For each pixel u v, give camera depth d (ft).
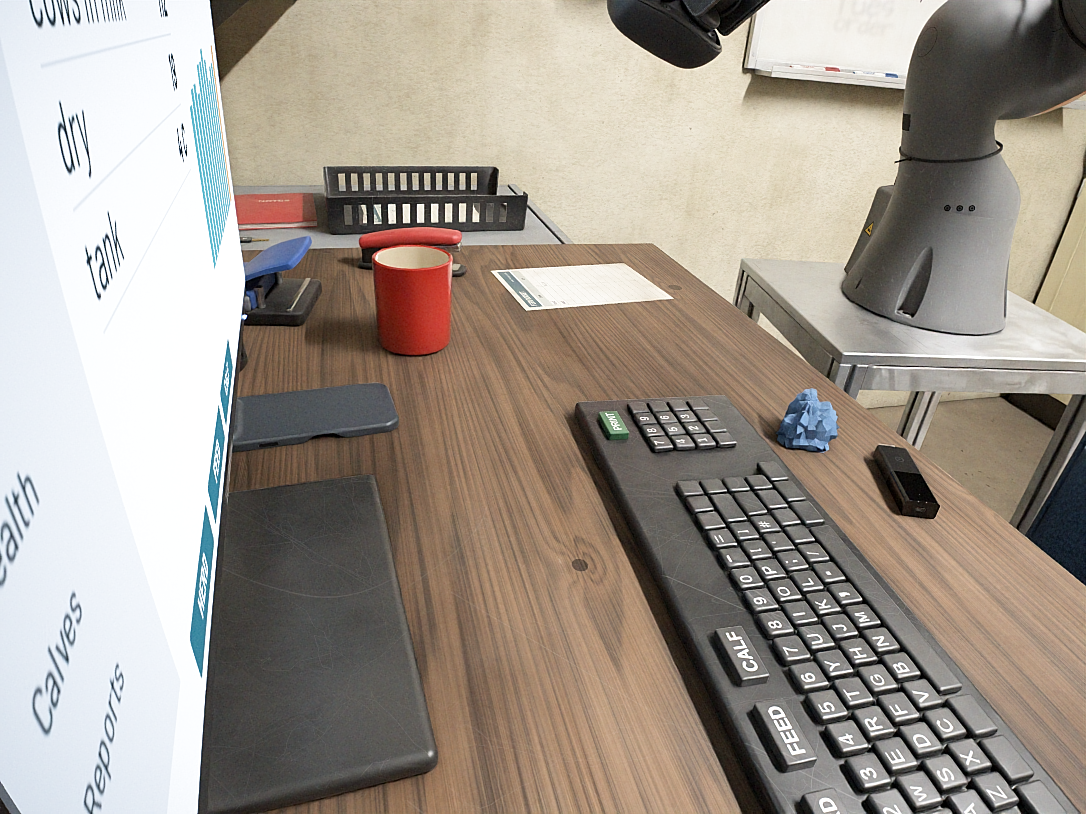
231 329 1.332
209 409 0.960
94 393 0.463
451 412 2.026
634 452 1.809
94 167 0.509
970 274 2.982
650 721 1.166
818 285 3.517
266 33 4.280
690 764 1.098
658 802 1.039
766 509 1.618
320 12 4.301
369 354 2.323
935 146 2.861
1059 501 2.442
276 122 4.557
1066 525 2.407
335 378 2.160
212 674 0.774
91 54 0.519
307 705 1.094
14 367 0.338
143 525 0.550
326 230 3.777
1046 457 3.303
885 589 1.411
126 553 0.494
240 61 4.319
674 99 5.183
